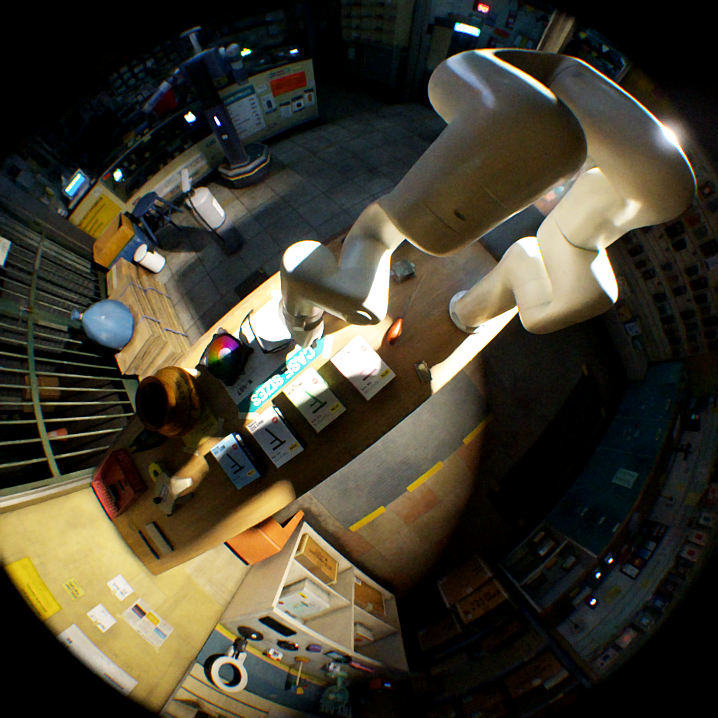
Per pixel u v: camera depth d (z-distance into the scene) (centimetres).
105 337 83.5
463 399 146.8
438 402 146.5
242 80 72.8
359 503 138.4
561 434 143.6
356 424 55.3
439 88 8.5
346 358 53.0
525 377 149.2
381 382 52.5
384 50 109.4
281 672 39.0
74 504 35.5
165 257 158.9
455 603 96.7
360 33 97.1
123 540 47.4
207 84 57.0
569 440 142.9
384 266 29.2
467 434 144.2
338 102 188.7
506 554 129.0
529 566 120.0
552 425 144.7
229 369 55.0
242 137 148.6
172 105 77.1
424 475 140.9
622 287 110.5
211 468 53.3
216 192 167.1
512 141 7.1
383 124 180.6
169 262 158.2
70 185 57.7
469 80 6.2
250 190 166.4
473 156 9.3
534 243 28.3
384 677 44.1
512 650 54.8
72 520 30.0
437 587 128.8
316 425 51.3
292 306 31.5
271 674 35.2
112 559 35.4
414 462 141.9
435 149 11.0
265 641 48.1
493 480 140.1
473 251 61.0
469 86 6.5
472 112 7.5
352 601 89.1
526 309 31.0
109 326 84.5
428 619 114.3
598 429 144.0
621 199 8.0
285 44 131.8
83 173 61.7
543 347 152.0
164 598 41.2
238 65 56.8
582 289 18.4
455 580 116.8
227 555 93.4
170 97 68.1
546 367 150.2
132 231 122.6
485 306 44.7
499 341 152.0
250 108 121.4
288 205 163.6
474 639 72.3
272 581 74.2
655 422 85.0
